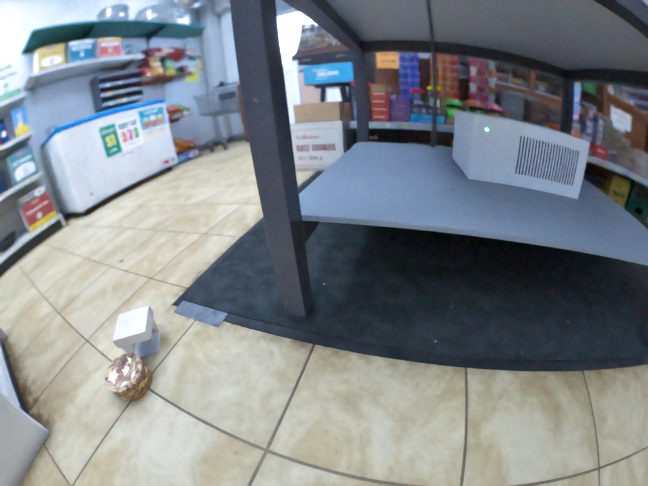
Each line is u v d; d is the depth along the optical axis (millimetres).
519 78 2043
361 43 831
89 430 310
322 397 401
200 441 333
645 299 346
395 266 682
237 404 397
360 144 1061
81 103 1638
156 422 355
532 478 193
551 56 468
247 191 1391
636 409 156
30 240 1235
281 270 483
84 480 215
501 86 1130
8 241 1036
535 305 482
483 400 341
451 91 1201
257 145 353
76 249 1073
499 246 708
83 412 341
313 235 869
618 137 734
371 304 573
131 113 1807
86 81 1581
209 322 573
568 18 176
